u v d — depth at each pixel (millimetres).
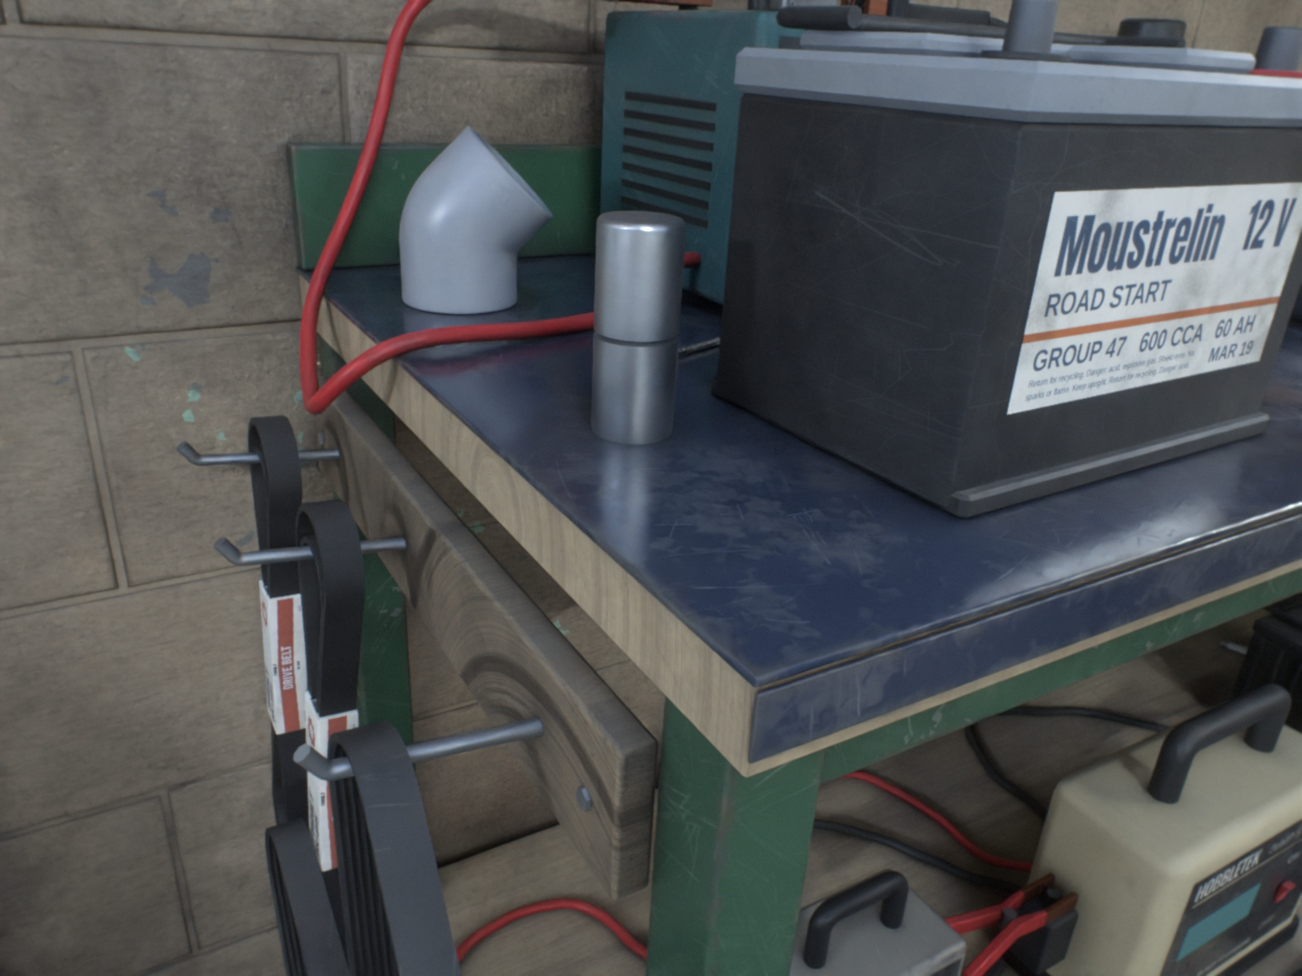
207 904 930
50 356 690
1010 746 1273
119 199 674
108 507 750
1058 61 348
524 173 791
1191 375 454
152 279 703
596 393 446
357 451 634
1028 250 357
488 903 996
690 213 674
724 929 359
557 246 830
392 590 830
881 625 314
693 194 667
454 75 755
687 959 378
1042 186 348
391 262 763
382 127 686
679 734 352
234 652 846
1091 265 380
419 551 545
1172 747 830
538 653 414
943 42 375
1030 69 325
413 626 929
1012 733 1298
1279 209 440
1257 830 837
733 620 312
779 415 470
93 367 705
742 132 455
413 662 944
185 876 908
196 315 727
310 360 639
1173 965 849
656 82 683
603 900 1008
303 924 582
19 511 717
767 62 429
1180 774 833
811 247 430
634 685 1110
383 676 859
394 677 865
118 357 711
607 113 749
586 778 388
